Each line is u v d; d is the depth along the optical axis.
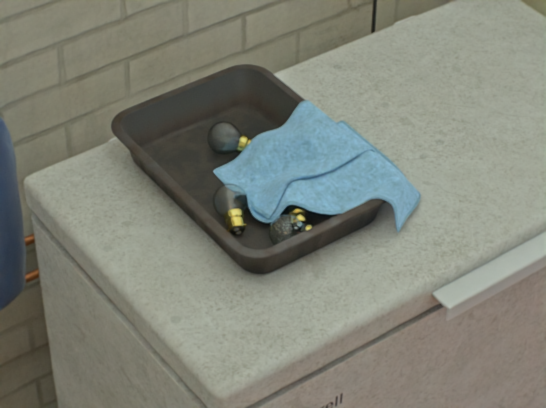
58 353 2.084
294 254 1.771
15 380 2.428
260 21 2.304
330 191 1.834
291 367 1.675
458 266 1.791
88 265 1.816
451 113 2.033
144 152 1.857
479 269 1.810
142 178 1.910
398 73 2.106
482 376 2.001
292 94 1.960
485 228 1.843
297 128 1.895
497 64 2.130
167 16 2.171
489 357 1.981
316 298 1.739
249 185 1.890
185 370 1.672
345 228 1.806
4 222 2.000
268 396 1.701
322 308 1.726
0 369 2.389
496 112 2.037
